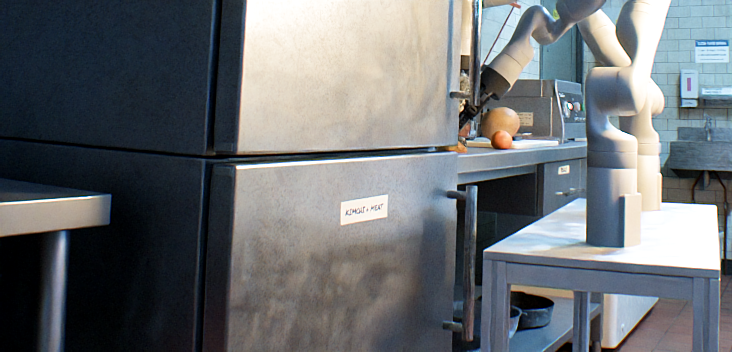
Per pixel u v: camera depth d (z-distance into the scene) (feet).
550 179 7.766
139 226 3.414
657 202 6.433
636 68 4.693
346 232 3.963
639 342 10.715
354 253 4.022
